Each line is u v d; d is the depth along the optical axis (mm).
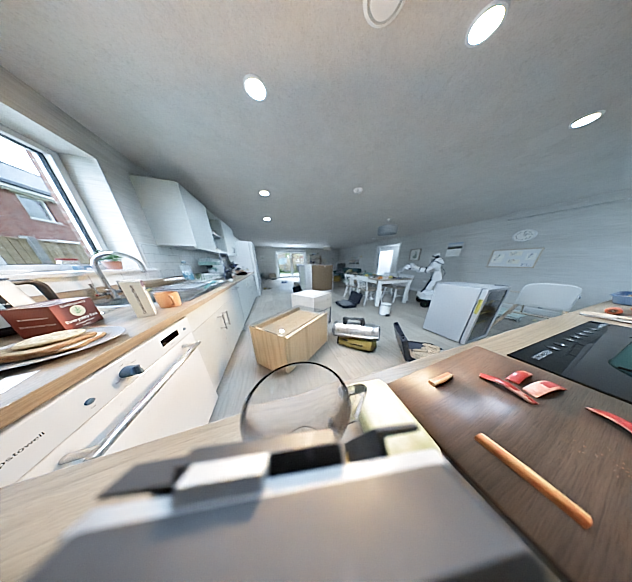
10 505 124
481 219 2903
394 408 181
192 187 1642
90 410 305
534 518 110
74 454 266
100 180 985
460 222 3116
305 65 630
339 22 518
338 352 1439
